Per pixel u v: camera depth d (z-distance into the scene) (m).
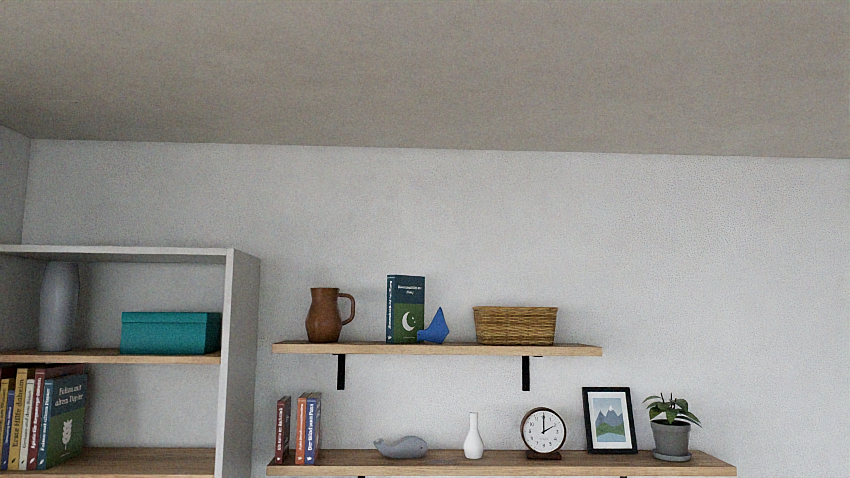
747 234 2.120
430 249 2.064
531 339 1.857
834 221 2.140
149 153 2.064
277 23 1.202
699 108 1.664
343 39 1.269
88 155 2.054
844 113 1.689
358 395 1.991
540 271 2.071
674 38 1.245
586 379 2.031
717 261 2.103
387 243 2.060
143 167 2.057
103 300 1.961
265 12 1.158
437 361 2.017
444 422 1.992
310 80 1.498
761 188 2.144
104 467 1.662
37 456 1.631
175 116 1.792
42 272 1.927
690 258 2.100
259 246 2.039
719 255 2.106
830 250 2.126
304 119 1.805
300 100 1.642
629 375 2.039
